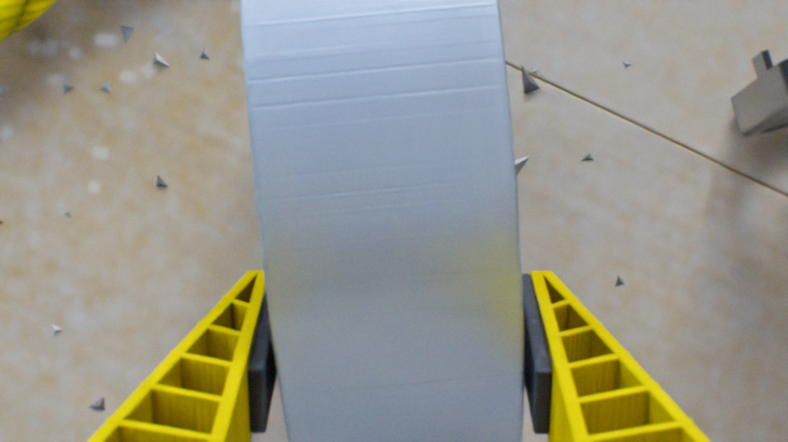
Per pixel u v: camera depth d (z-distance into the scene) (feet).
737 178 0.873
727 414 0.859
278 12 0.539
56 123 0.874
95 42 0.879
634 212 0.871
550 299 0.645
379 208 0.537
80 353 0.860
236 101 0.876
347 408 0.576
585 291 0.866
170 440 0.493
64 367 0.859
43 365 0.859
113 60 0.878
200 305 0.864
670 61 0.880
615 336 0.863
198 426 0.525
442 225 0.539
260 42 0.536
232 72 0.878
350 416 0.580
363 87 0.534
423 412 0.582
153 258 0.866
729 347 0.863
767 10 0.884
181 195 0.870
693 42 0.881
